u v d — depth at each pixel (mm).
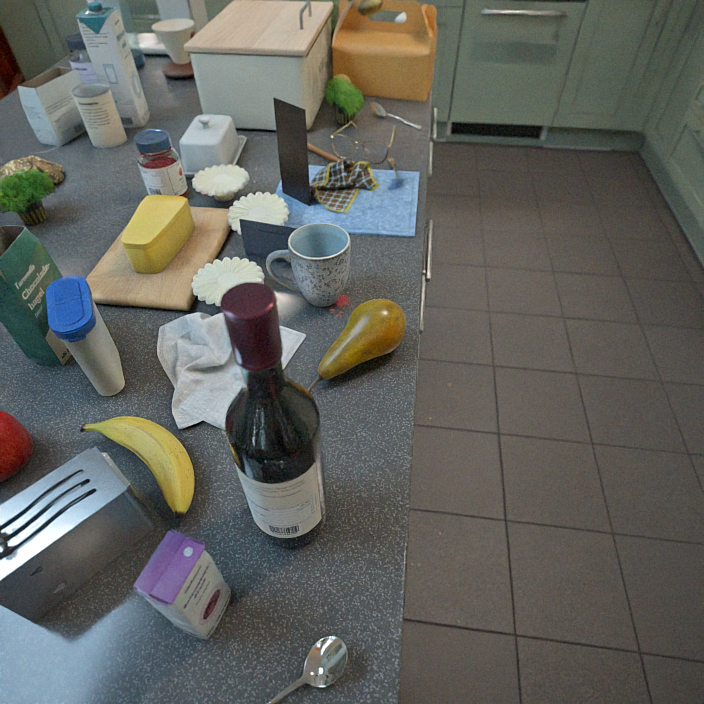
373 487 535
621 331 1959
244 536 500
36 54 2961
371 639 437
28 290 581
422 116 1179
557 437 1632
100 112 1027
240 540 497
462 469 1555
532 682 1175
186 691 412
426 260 981
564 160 2911
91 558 459
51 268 622
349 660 426
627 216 2509
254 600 459
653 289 2128
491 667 1196
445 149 3015
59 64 1439
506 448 1605
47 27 2834
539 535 1412
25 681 418
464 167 2862
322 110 1207
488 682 1176
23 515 428
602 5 2434
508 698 1154
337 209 897
